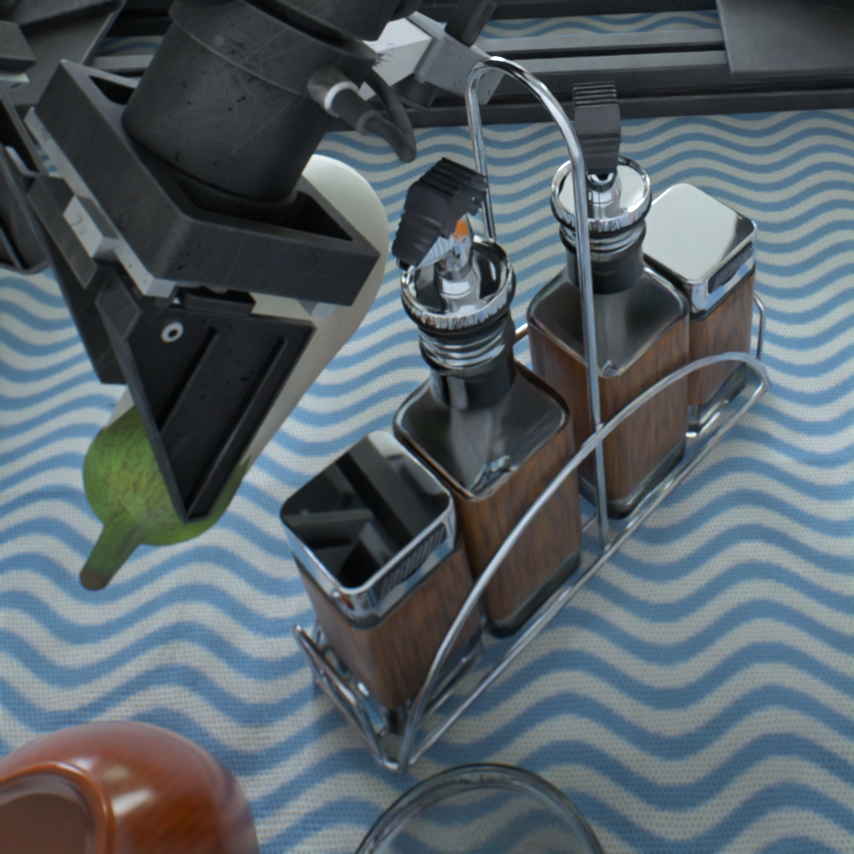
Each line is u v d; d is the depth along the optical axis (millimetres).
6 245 370
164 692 406
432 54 351
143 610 432
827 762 377
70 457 491
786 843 358
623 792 372
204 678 409
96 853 315
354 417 501
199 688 406
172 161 302
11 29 434
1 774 337
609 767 378
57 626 428
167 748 360
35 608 434
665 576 433
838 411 492
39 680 411
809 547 440
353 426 497
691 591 428
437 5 756
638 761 380
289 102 308
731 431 486
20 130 396
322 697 402
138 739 358
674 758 380
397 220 606
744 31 660
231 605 432
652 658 408
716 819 364
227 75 300
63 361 535
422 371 521
